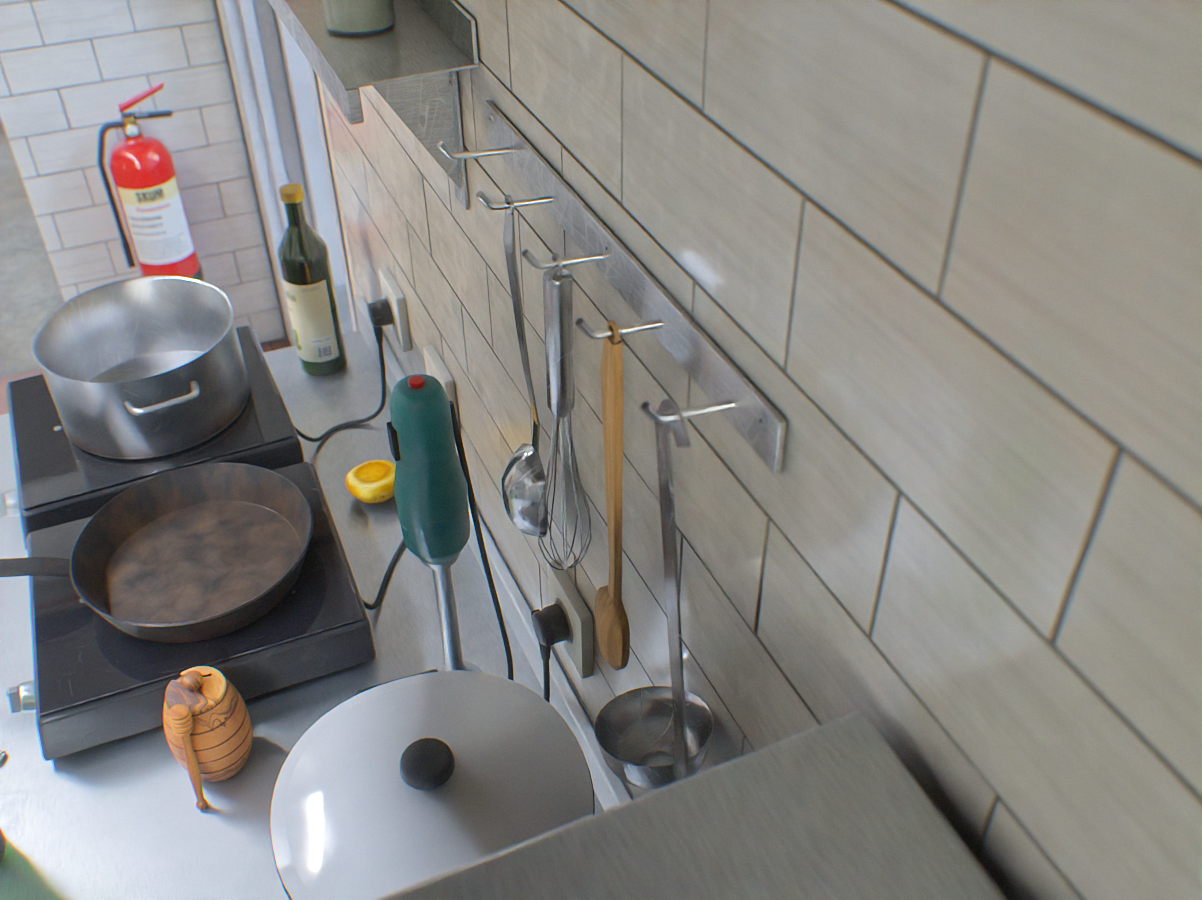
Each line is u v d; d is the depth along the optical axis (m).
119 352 1.614
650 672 0.943
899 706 0.577
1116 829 0.445
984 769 0.520
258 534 1.351
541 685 1.269
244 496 1.393
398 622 1.350
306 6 1.041
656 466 0.802
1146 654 0.405
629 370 0.802
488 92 0.933
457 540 1.088
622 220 0.742
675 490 0.781
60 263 2.934
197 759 1.139
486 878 0.511
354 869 0.869
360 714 0.986
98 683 1.189
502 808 0.901
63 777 1.190
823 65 0.490
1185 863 0.414
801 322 0.565
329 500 1.516
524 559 1.253
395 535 1.463
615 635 0.847
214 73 2.818
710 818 0.533
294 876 0.877
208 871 1.106
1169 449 0.369
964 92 0.414
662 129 0.652
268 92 2.746
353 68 0.926
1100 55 0.354
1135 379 0.375
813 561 0.621
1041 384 0.419
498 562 1.340
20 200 3.995
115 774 1.192
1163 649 0.396
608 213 0.761
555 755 0.953
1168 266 0.350
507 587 1.309
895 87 0.449
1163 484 0.376
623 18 0.662
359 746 0.950
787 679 0.696
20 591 1.395
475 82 0.959
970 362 0.452
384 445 1.603
